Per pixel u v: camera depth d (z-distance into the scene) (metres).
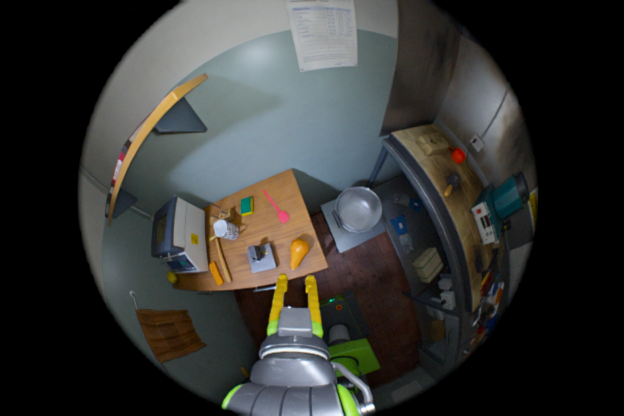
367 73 0.324
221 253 0.494
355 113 0.491
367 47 0.225
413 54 0.210
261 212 0.571
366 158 0.834
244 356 0.497
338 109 0.455
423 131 0.574
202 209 0.639
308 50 0.228
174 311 0.297
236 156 0.486
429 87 0.362
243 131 0.407
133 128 0.124
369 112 0.500
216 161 0.459
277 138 0.493
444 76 0.264
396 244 0.945
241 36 0.135
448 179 0.405
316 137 0.556
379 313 0.843
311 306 0.151
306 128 0.497
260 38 0.161
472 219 0.296
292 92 0.347
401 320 0.724
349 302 0.867
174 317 0.267
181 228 0.403
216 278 0.439
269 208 0.574
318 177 0.843
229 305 0.895
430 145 0.446
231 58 0.182
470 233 0.277
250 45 0.170
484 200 0.215
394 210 1.080
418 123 0.630
